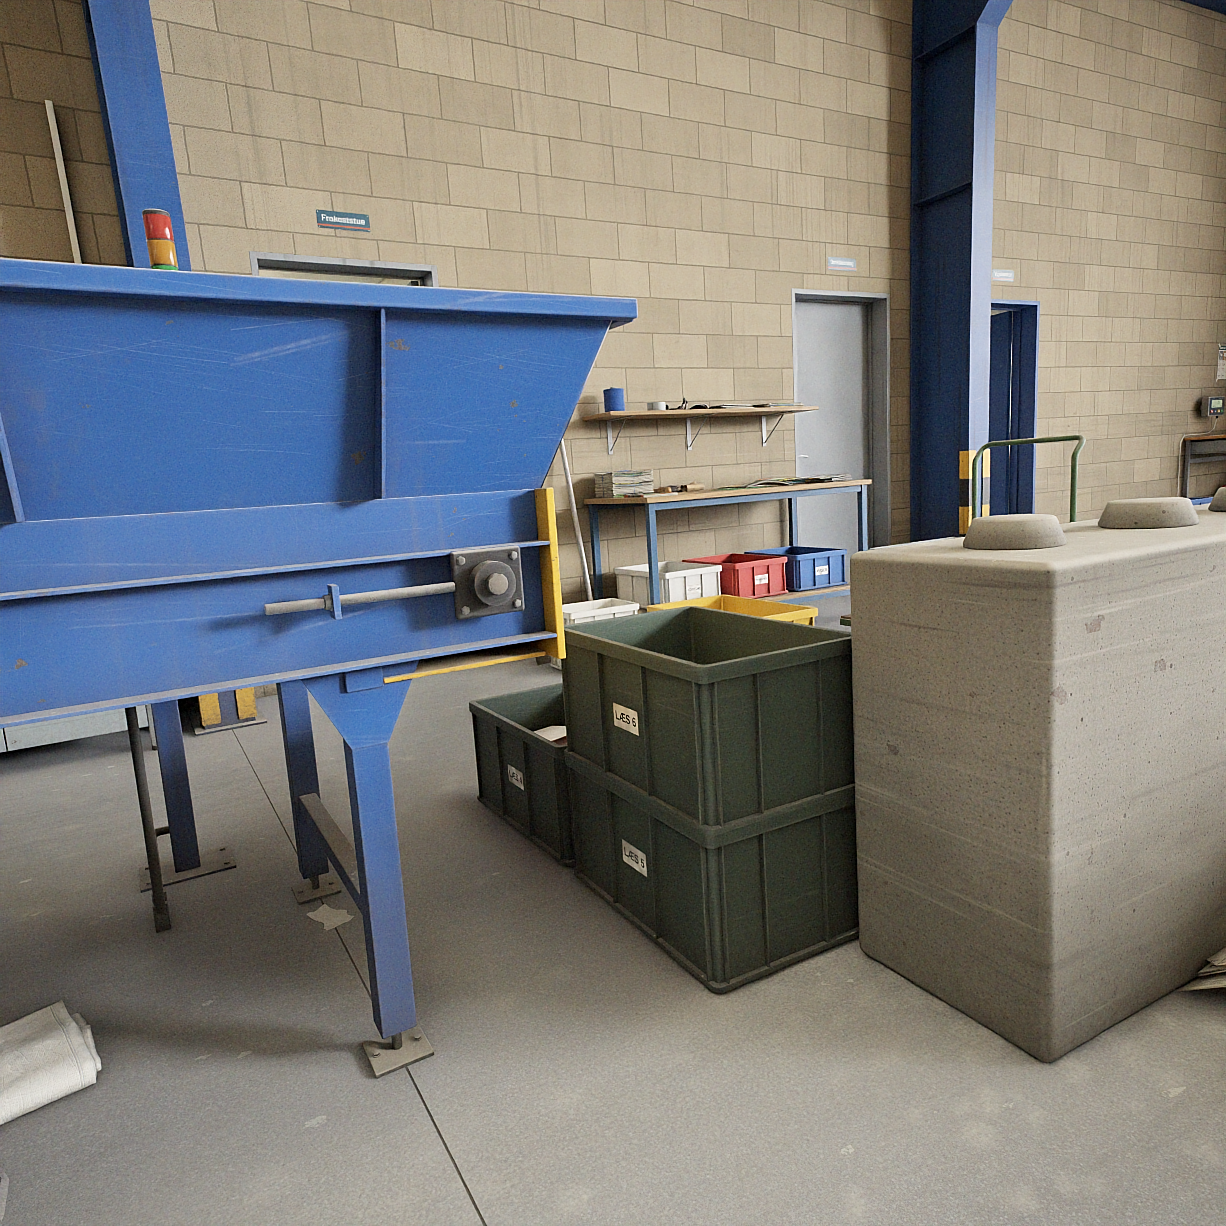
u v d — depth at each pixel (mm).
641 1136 1277
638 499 4449
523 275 4677
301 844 2066
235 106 3926
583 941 1810
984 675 1360
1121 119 7051
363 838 1402
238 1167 1279
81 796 2958
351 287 1132
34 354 1031
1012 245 6592
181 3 3792
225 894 2145
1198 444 7960
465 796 2695
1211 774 1518
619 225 4933
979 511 5989
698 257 5219
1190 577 1420
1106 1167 1185
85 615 1162
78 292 997
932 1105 1305
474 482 1403
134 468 1147
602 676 1839
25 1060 1490
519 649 1545
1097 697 1328
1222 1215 1110
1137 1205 1127
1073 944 1364
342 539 1315
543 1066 1438
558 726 2592
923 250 6091
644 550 5249
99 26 3249
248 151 3967
